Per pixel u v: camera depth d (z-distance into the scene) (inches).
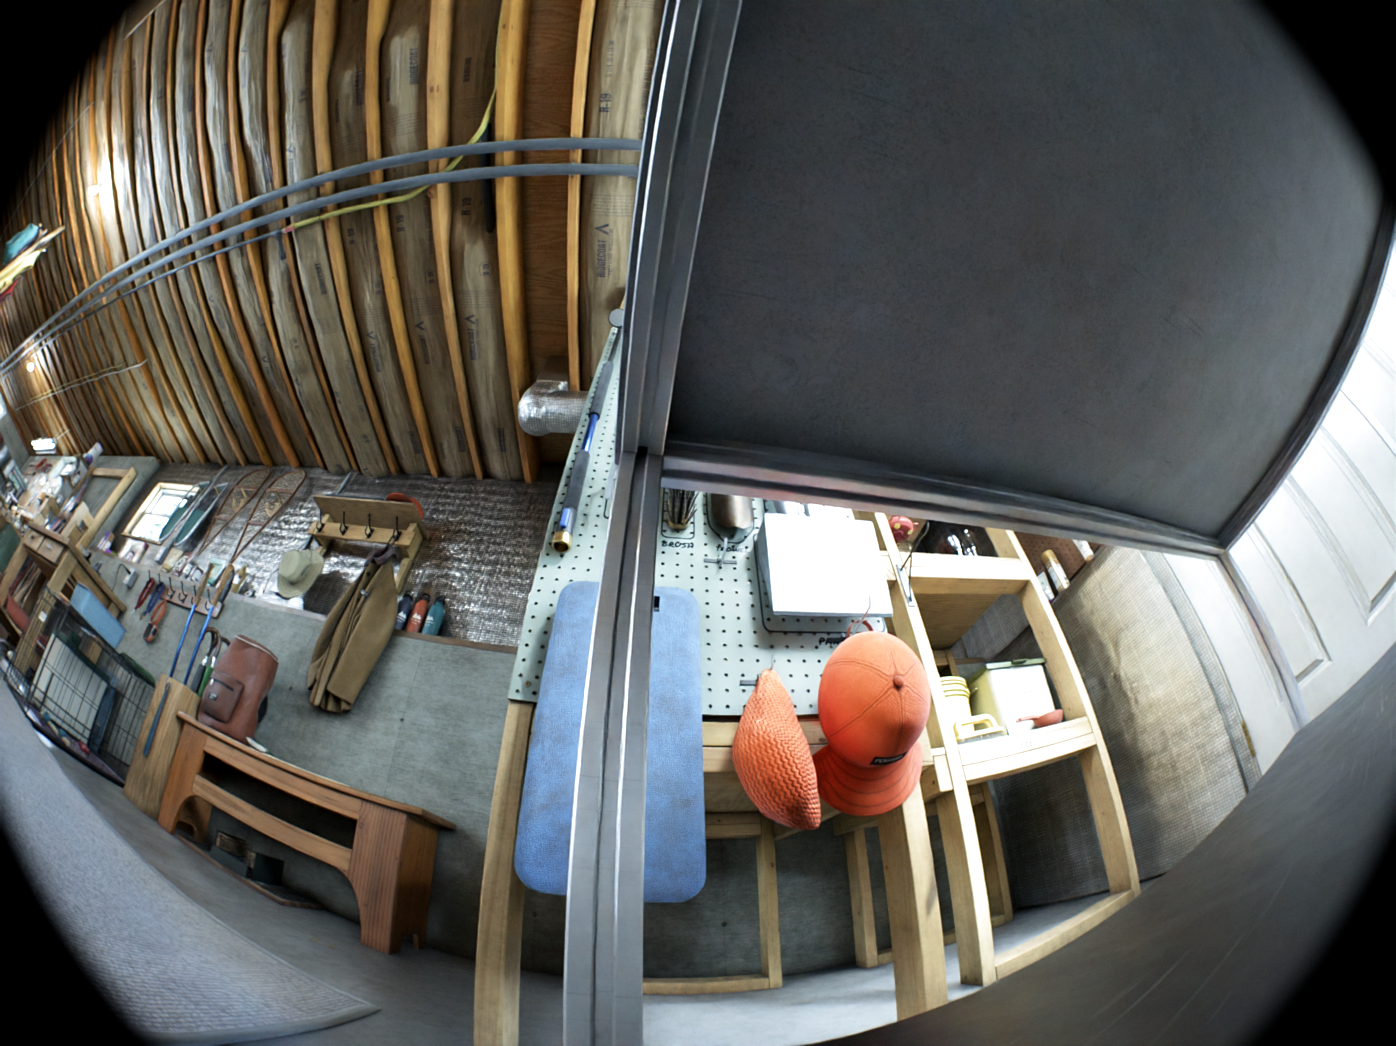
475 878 43.85
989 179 10.11
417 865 38.66
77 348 45.35
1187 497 19.93
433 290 69.33
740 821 48.47
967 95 8.28
